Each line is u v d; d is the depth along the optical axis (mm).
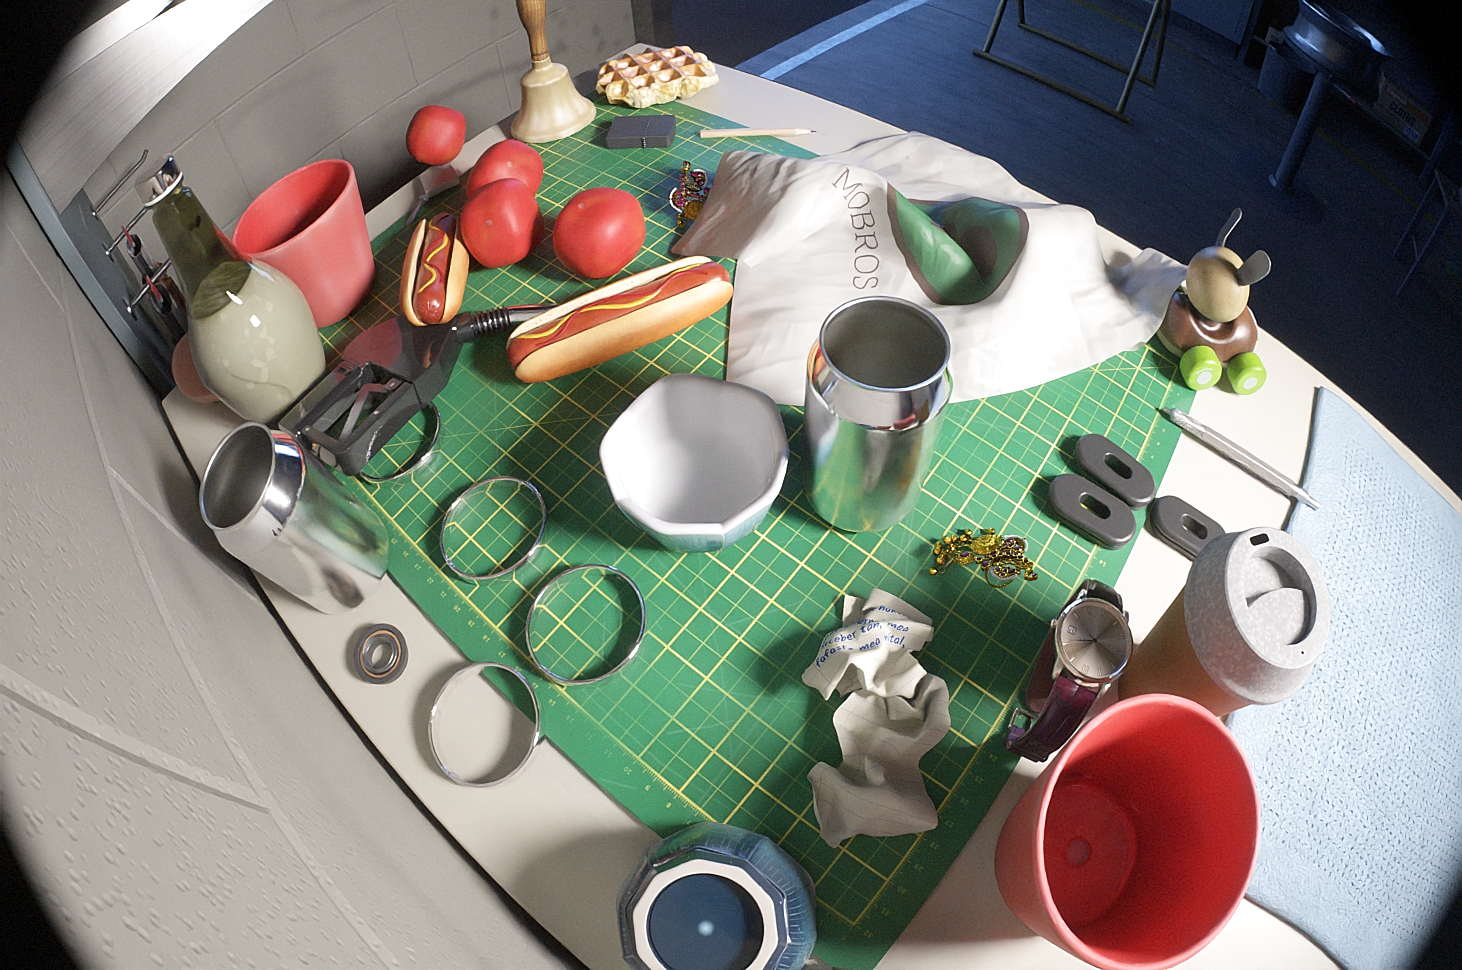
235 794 159
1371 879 257
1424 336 1669
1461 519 370
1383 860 261
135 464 299
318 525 313
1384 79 2078
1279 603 235
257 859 139
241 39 820
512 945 253
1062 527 386
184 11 352
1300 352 1598
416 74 1180
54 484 166
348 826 221
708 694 347
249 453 319
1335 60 1407
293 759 227
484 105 1369
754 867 264
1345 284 1769
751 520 347
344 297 474
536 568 383
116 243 594
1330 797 289
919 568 377
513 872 306
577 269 466
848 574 377
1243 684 231
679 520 380
